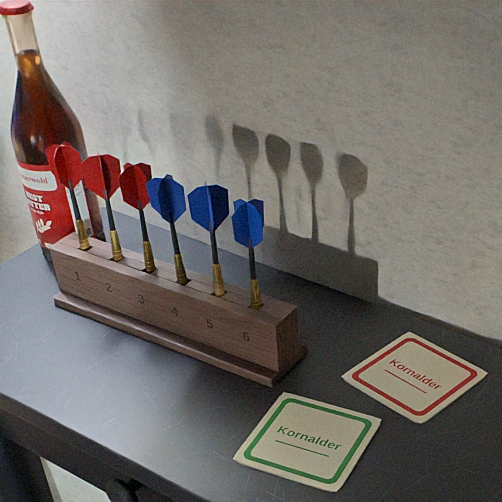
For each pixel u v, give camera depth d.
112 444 0.739
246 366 0.795
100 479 0.865
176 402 0.776
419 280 0.846
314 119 0.808
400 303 0.878
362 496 0.687
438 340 0.832
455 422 0.747
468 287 0.817
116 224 1.010
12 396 0.789
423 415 0.751
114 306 0.861
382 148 0.783
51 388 0.796
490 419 0.748
